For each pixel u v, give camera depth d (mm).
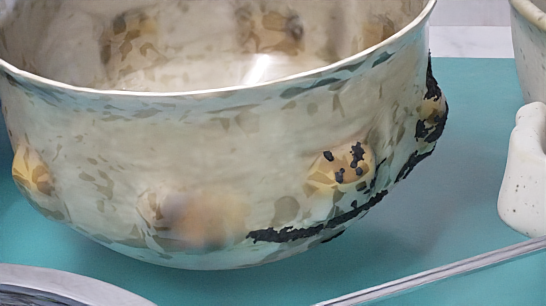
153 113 397
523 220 391
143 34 522
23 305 321
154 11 518
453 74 573
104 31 511
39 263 479
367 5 496
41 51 489
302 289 454
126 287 463
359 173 415
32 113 421
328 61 515
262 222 416
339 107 408
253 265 446
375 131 421
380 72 414
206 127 398
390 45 409
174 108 394
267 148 404
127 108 397
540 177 389
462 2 608
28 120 425
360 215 442
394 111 426
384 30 496
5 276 326
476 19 610
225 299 452
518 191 393
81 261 478
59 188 428
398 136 432
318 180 412
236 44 526
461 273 316
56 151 421
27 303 320
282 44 524
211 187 408
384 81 417
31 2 481
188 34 524
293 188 413
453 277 316
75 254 482
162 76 524
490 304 439
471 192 495
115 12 511
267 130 401
